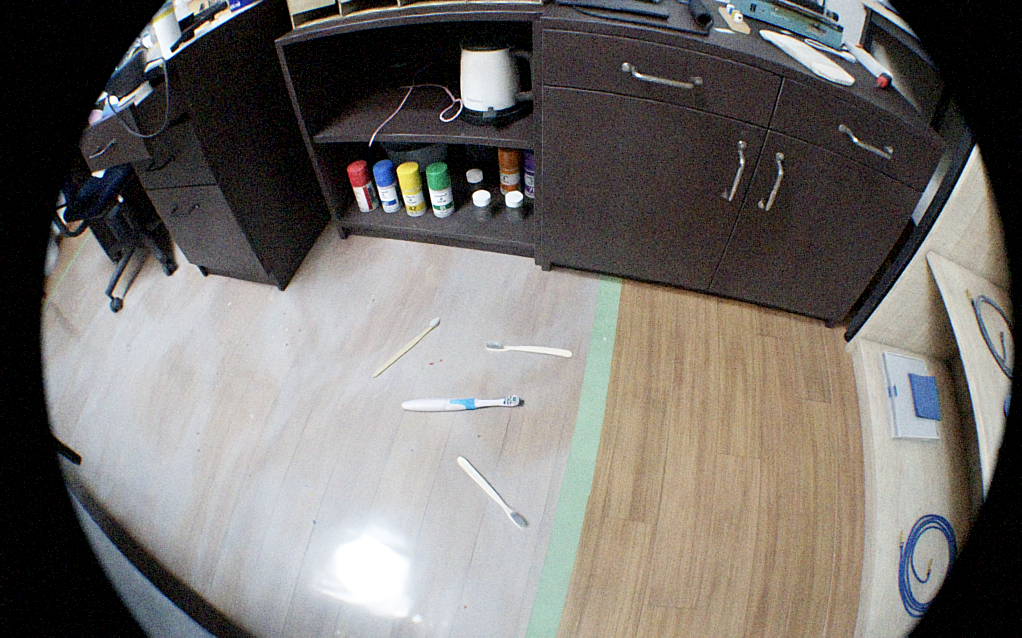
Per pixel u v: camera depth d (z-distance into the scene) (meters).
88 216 0.729
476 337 0.940
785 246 0.770
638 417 0.830
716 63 0.527
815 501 0.701
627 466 0.776
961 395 0.704
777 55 0.512
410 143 1.242
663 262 0.902
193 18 0.482
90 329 0.981
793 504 0.705
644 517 0.719
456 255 1.075
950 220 0.502
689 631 0.590
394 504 0.738
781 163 0.630
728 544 0.676
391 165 0.979
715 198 0.736
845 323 0.945
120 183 0.791
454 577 0.665
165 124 0.499
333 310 0.988
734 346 0.915
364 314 0.980
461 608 0.632
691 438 0.801
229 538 0.669
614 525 0.714
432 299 0.999
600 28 0.534
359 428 0.822
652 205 0.791
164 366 0.899
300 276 1.055
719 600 0.617
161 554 0.615
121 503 0.663
